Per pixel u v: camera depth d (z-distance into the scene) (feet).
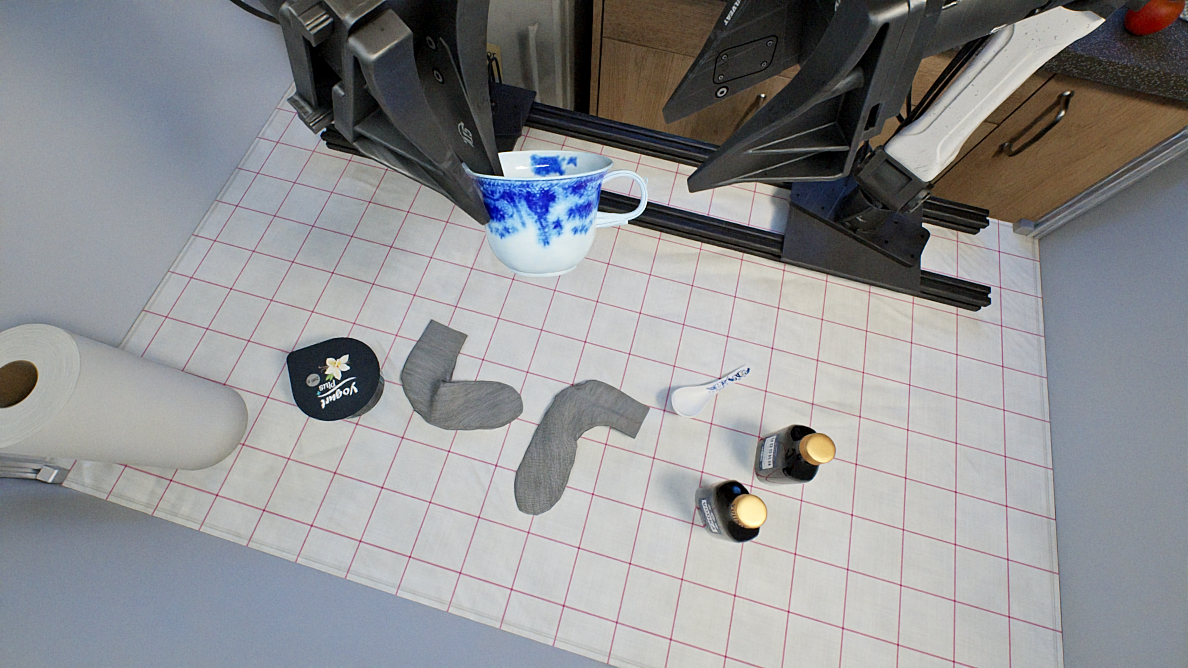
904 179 1.879
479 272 2.328
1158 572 1.594
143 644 0.969
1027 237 2.468
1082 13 1.267
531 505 1.938
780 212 2.487
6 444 1.279
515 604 1.838
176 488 1.955
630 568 1.890
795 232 2.307
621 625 1.821
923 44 0.623
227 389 2.030
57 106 1.717
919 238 2.273
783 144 0.777
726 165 0.823
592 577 1.876
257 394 2.097
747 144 0.778
